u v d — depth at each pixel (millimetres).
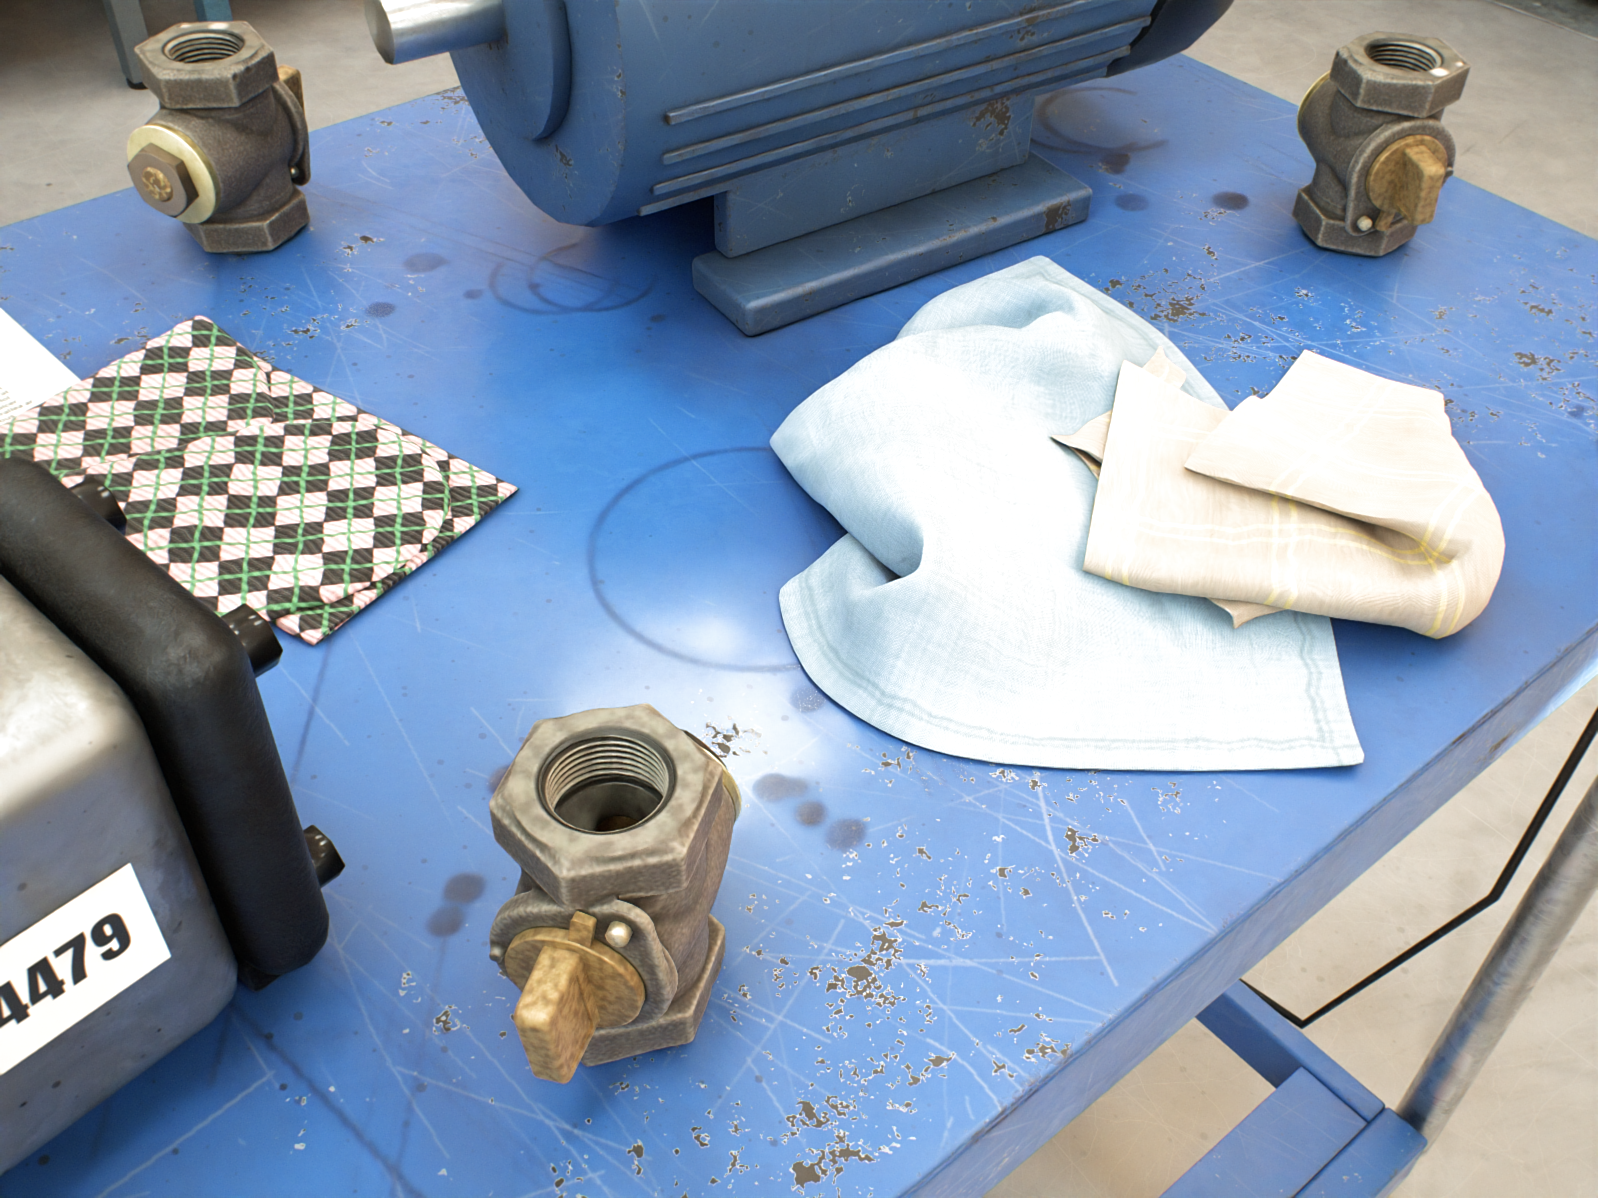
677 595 456
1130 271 591
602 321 558
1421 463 480
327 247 590
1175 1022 394
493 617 447
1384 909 1308
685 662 436
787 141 530
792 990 361
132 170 548
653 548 470
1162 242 607
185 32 556
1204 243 607
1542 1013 1239
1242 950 397
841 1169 329
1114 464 481
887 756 413
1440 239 613
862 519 445
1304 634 448
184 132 542
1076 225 615
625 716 324
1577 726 1464
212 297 563
